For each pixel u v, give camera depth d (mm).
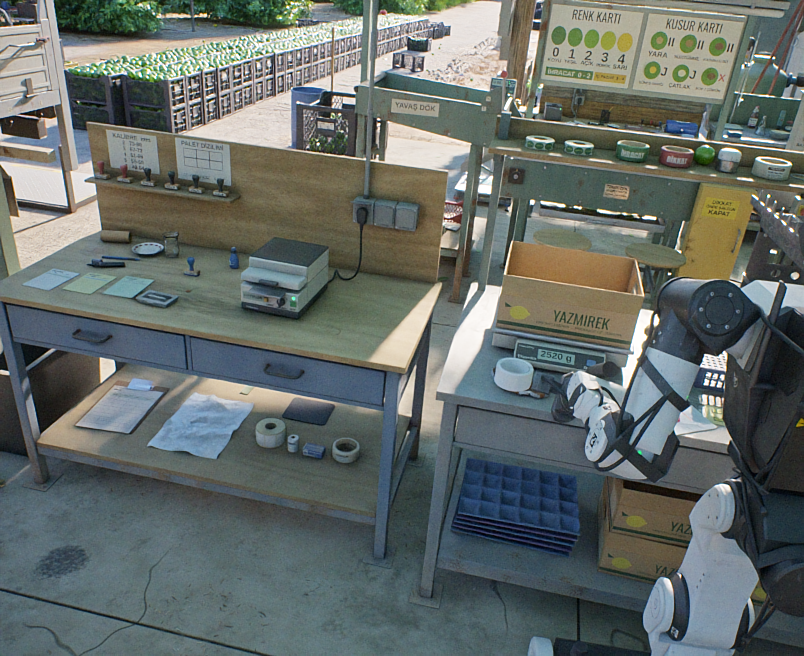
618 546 2081
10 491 2522
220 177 2505
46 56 4469
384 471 2194
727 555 1355
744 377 1148
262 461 2481
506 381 1835
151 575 2239
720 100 4084
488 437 1911
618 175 3681
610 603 2100
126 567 2260
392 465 2190
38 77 4431
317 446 2534
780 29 12070
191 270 2408
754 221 5600
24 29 4245
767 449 1090
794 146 3334
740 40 3925
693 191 3639
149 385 2819
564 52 4138
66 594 2149
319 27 13455
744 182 1975
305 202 2481
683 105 5873
